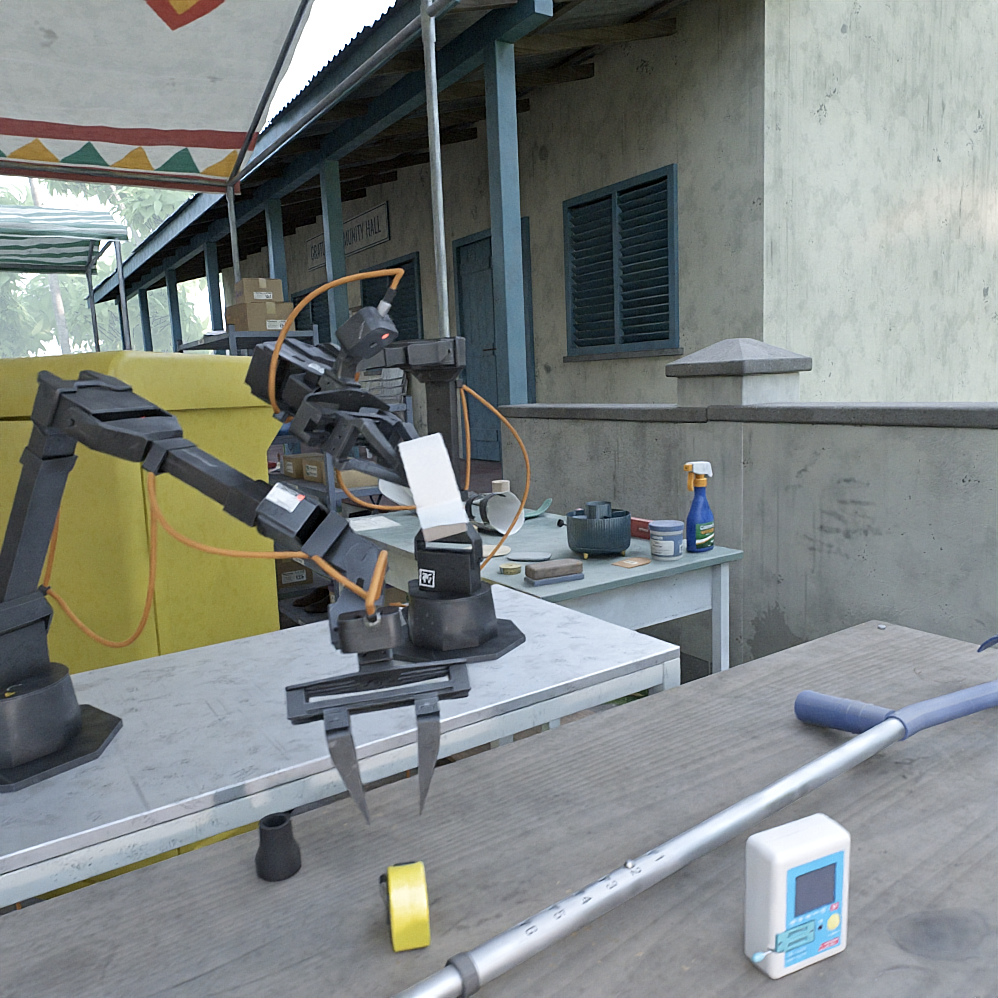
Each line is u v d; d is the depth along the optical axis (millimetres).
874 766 817
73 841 719
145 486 1745
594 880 654
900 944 567
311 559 682
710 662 2897
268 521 691
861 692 1001
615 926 598
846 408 2311
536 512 2587
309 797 844
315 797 848
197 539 1928
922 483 2164
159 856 1803
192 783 803
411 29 3085
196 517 1924
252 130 4808
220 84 4424
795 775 720
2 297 26430
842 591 2410
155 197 25074
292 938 601
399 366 1040
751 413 2595
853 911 603
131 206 25642
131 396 809
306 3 3927
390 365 994
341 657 1154
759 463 2612
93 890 670
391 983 551
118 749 887
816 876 538
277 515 691
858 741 775
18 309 27090
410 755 908
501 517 2418
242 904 643
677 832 716
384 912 626
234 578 2093
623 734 915
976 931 576
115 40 3855
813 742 875
